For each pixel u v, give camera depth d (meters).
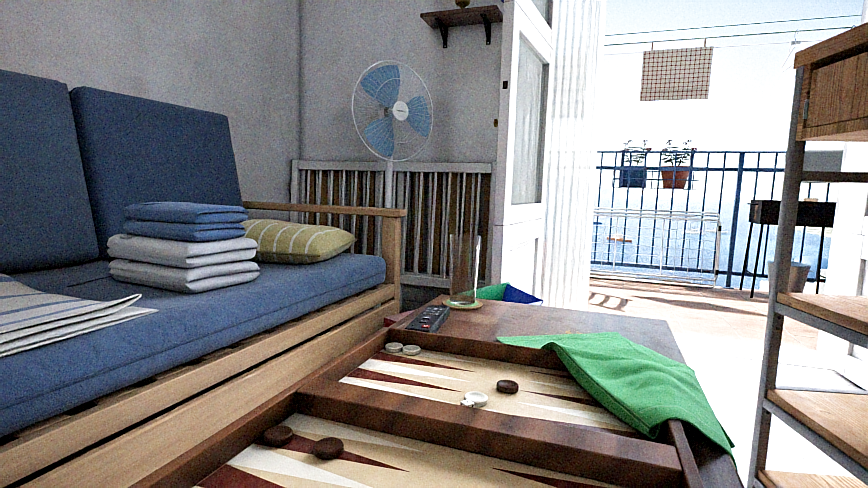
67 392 0.707
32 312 0.818
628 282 3.507
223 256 1.117
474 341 0.679
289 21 2.438
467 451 0.438
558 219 2.300
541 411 0.522
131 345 0.803
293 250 1.406
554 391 0.575
